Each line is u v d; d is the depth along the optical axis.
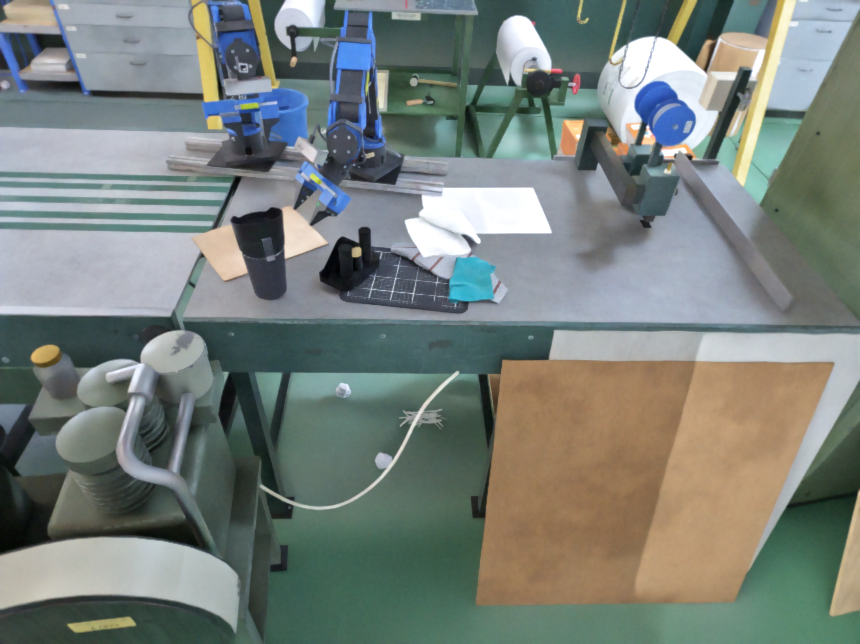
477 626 1.654
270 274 1.224
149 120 4.014
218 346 1.282
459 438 2.137
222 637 0.969
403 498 1.945
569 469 1.464
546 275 1.396
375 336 1.274
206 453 1.143
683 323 1.290
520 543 1.581
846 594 1.695
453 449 2.100
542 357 1.337
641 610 1.707
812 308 1.346
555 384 1.341
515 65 3.408
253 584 1.516
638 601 1.715
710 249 1.509
